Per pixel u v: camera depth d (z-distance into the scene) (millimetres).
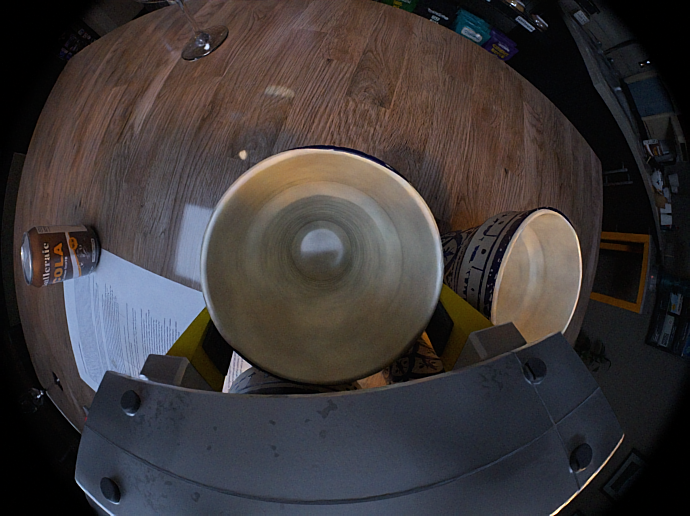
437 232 78
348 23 180
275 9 164
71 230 120
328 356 96
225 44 165
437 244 78
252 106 184
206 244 69
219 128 182
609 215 669
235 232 88
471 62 202
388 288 118
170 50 151
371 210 114
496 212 226
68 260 113
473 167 217
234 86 177
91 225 167
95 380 183
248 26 165
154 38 138
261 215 105
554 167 233
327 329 118
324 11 173
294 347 98
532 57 431
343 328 118
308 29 176
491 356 53
